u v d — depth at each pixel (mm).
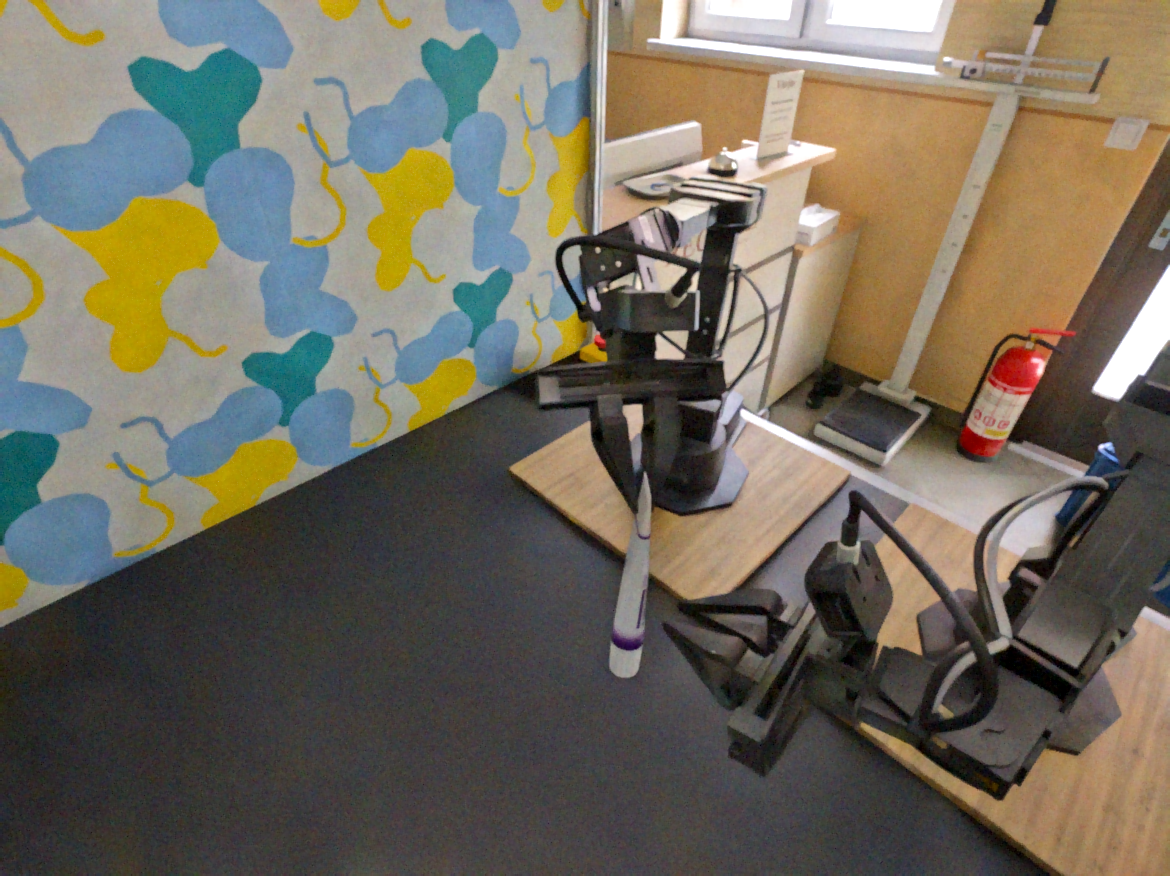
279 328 858
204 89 680
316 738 673
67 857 580
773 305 2251
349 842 595
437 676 734
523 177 1040
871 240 2513
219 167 723
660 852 594
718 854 594
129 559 853
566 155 1085
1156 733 683
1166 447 416
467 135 932
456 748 668
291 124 756
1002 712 348
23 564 762
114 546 830
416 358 1049
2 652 747
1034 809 619
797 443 1111
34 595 786
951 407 2584
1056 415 2419
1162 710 705
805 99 2450
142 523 843
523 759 660
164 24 633
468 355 1130
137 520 837
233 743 667
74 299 681
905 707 362
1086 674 329
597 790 637
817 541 919
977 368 2449
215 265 766
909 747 665
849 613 345
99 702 700
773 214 1951
